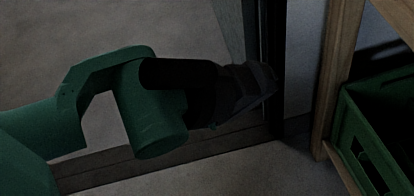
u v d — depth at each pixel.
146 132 0.412
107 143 1.420
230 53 1.534
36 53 1.824
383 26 0.967
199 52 1.608
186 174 1.278
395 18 0.531
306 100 1.151
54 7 2.026
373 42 1.007
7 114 0.421
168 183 1.271
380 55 1.052
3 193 0.087
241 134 1.324
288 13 0.880
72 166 1.387
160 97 0.433
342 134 0.994
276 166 1.230
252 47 1.142
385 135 0.975
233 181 1.229
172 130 0.412
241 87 0.524
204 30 1.683
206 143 1.331
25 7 2.082
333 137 1.046
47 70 1.734
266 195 1.179
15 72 1.771
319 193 1.150
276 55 0.979
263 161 1.249
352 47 0.825
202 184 1.244
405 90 0.968
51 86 1.666
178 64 0.427
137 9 1.871
